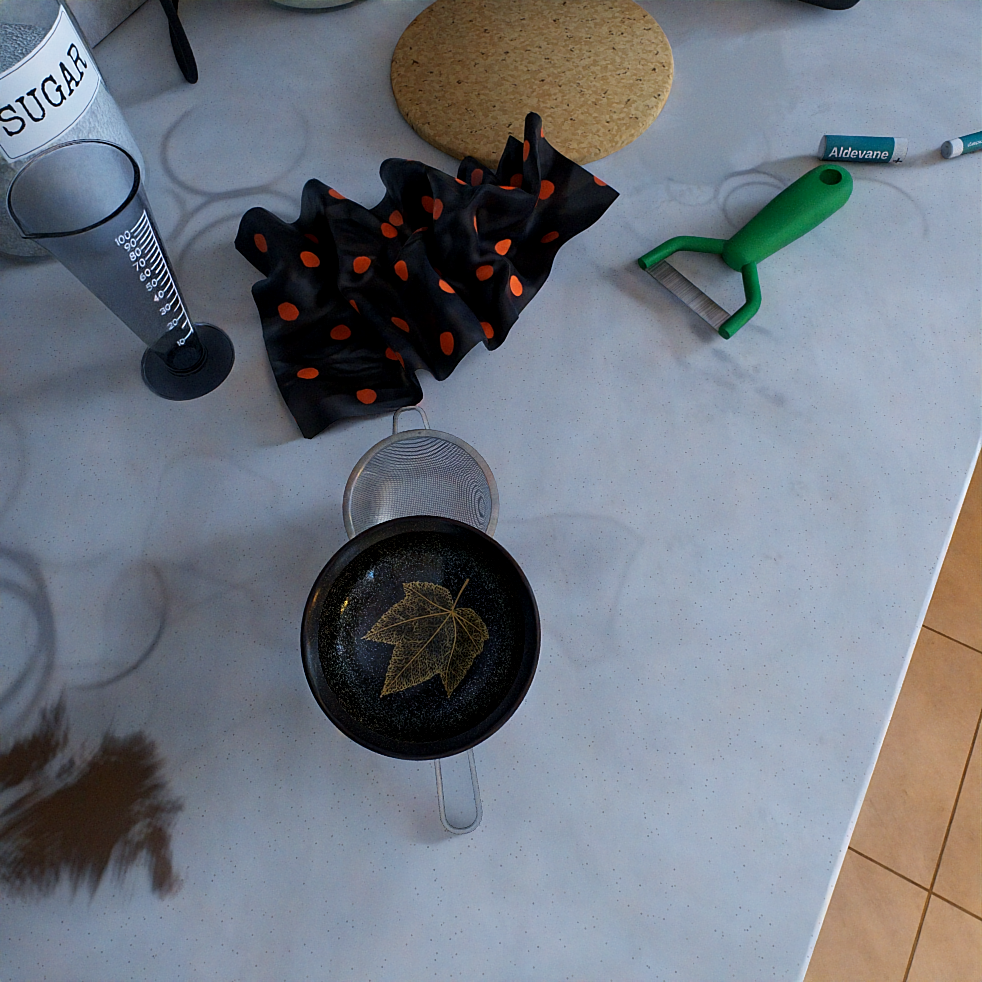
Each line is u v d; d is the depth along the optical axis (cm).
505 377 43.3
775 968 30.9
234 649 37.2
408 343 41.6
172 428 42.6
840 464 40.3
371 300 42.9
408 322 43.4
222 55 55.9
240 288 46.7
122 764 35.1
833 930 110.3
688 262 46.4
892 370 42.6
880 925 110.4
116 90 54.7
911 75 52.6
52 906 32.7
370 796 34.2
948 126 50.4
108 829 34.0
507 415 42.3
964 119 50.7
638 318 44.7
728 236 47.1
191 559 39.3
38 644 37.6
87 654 37.3
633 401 42.4
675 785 33.9
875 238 46.7
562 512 39.7
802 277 45.6
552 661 36.4
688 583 37.8
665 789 33.9
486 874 32.7
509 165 48.2
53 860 33.5
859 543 38.4
